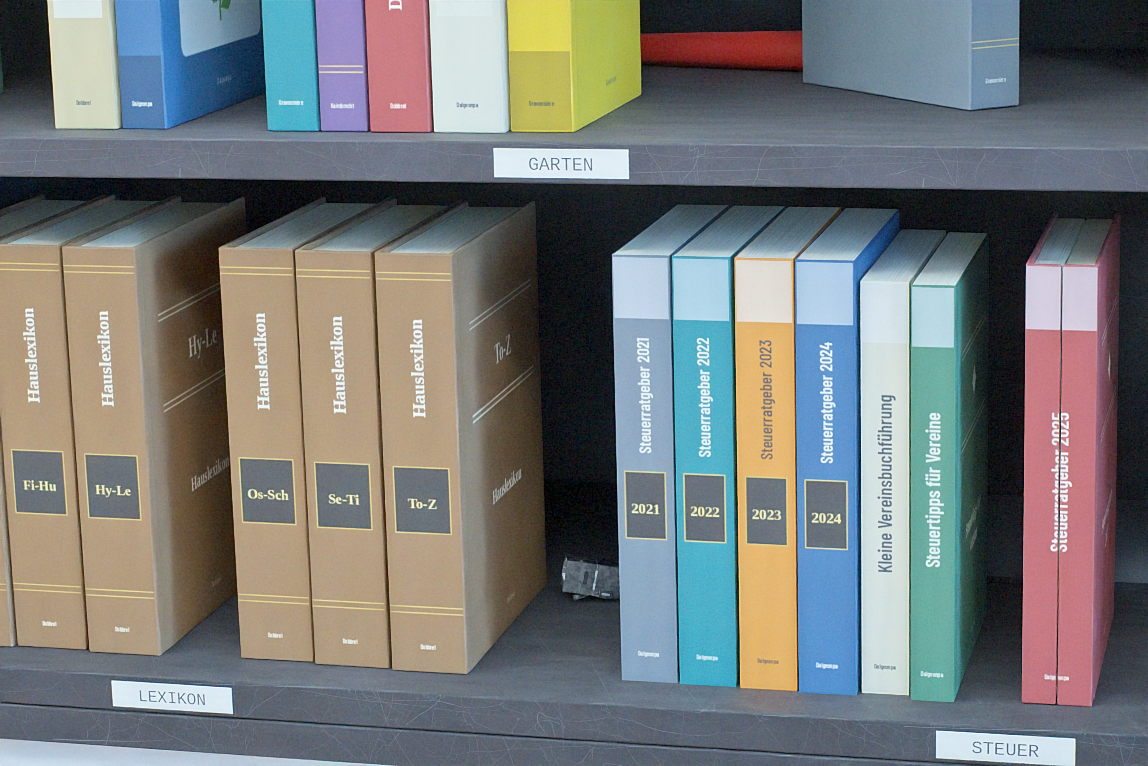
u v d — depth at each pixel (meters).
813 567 1.313
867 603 1.315
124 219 1.440
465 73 1.300
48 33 1.637
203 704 1.371
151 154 1.322
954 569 1.295
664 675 1.346
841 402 1.292
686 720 1.312
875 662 1.320
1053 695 1.300
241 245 1.374
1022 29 1.584
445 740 1.345
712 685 1.341
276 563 1.382
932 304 1.270
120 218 1.443
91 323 1.373
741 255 1.296
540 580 1.492
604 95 1.349
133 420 1.380
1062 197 1.599
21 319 1.385
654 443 1.322
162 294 1.394
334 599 1.376
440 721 1.343
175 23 1.352
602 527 1.611
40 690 1.393
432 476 1.347
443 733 1.345
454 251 1.326
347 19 1.309
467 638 1.364
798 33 1.495
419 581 1.360
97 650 1.413
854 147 1.239
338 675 1.370
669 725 1.315
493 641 1.407
